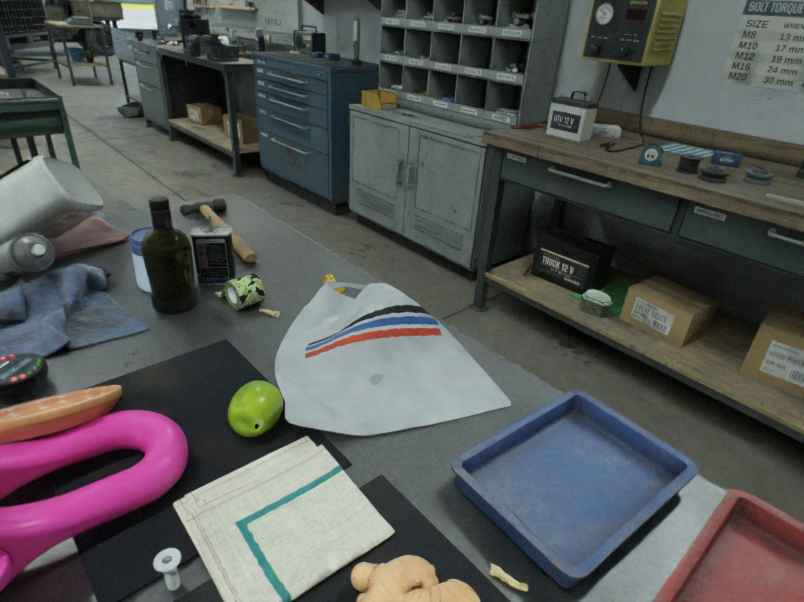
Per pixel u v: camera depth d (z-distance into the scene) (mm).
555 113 2280
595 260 2355
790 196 1684
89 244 1147
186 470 625
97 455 614
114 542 539
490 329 2582
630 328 2232
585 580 536
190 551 535
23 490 592
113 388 687
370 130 3248
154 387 753
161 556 489
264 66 3922
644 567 553
